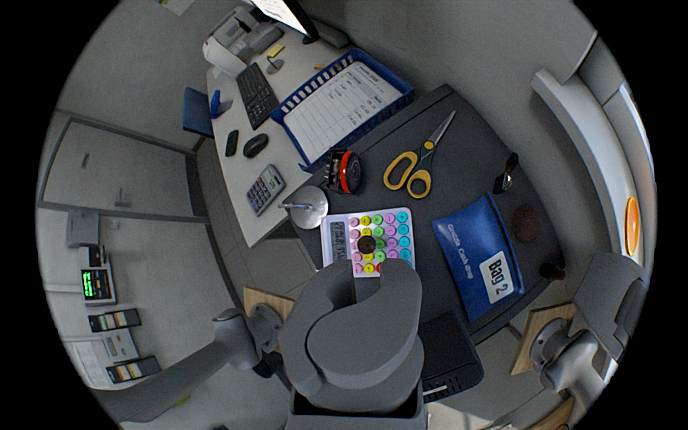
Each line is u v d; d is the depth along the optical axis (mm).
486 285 249
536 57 85
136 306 642
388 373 61
